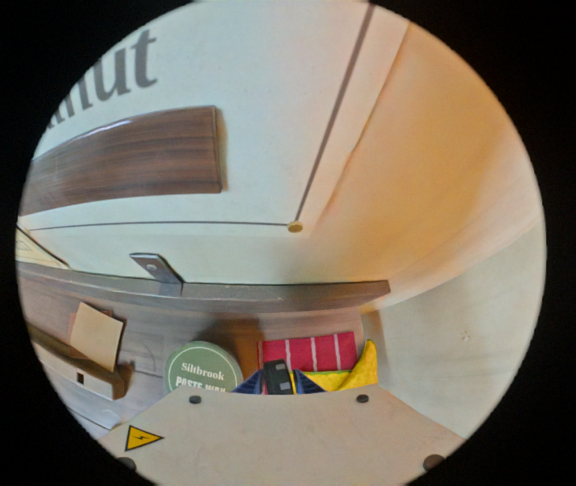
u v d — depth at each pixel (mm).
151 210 73
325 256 143
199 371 167
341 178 72
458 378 235
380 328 624
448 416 202
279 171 64
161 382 172
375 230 112
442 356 314
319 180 68
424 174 66
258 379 118
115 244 102
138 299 180
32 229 52
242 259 138
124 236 95
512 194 61
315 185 71
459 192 73
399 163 62
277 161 59
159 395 160
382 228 110
